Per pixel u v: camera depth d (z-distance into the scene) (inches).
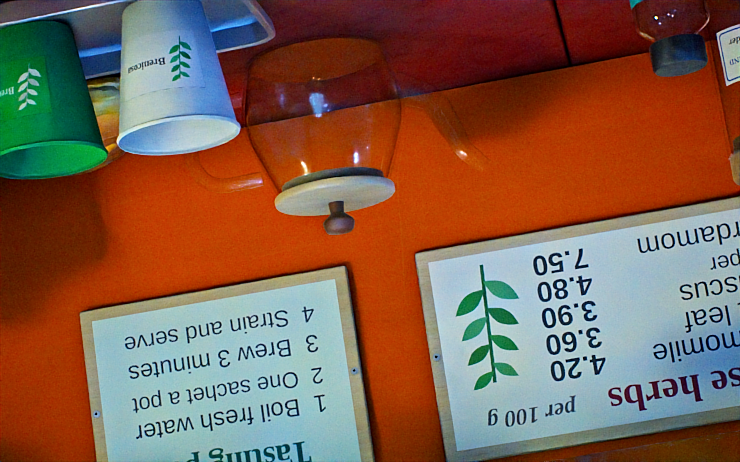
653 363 62.38
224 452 64.08
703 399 61.92
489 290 63.65
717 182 63.42
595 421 62.33
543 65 64.53
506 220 64.30
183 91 52.05
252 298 64.88
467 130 65.07
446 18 58.69
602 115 64.43
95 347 65.44
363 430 63.49
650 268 62.94
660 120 64.09
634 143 64.09
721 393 61.86
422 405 63.63
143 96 52.19
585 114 64.53
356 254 64.91
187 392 64.65
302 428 63.81
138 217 66.36
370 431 63.59
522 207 64.30
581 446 62.57
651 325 62.61
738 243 62.64
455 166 64.91
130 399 64.91
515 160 64.63
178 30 52.68
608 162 64.11
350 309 64.31
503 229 64.27
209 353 64.77
